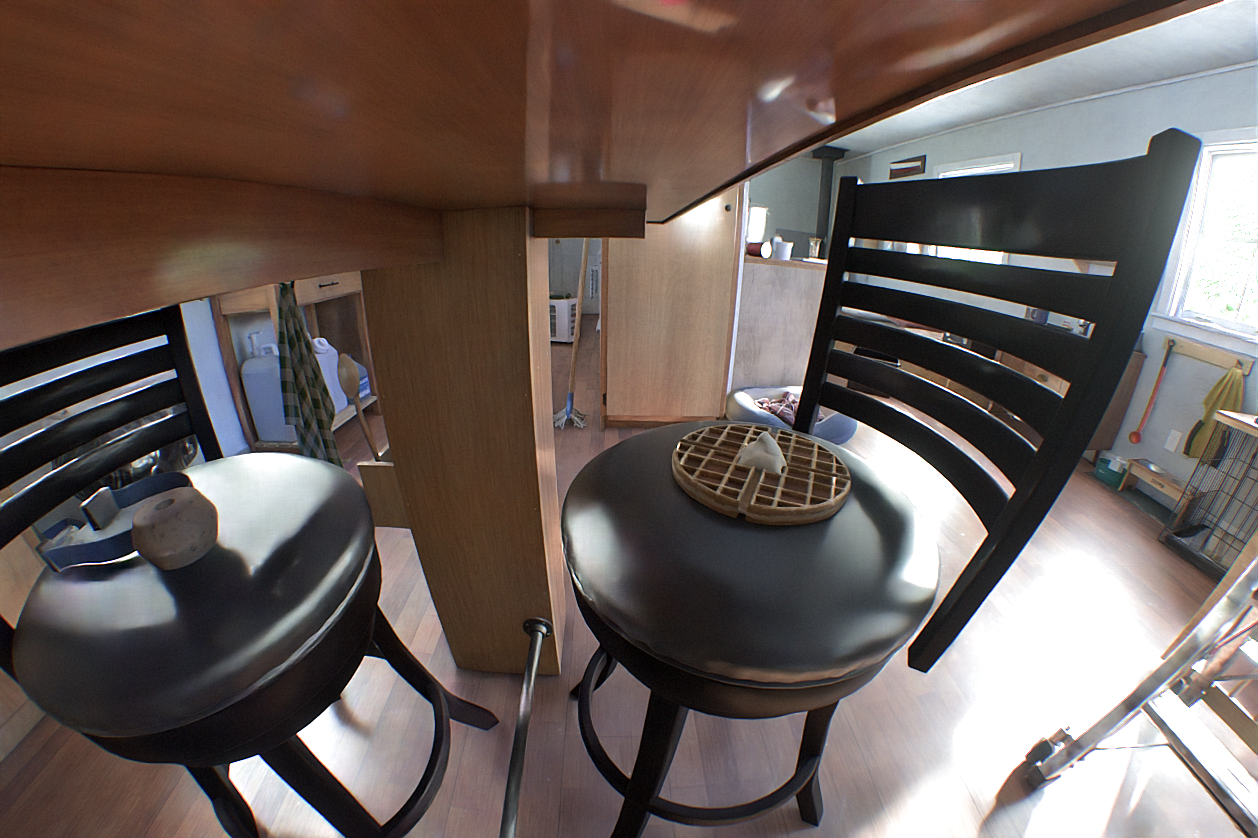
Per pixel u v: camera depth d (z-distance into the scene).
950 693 0.721
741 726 0.720
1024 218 0.263
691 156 0.211
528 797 0.582
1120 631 0.746
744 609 0.264
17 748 0.315
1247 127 0.635
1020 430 2.244
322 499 0.347
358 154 0.168
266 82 0.075
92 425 0.285
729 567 0.289
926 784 0.548
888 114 0.103
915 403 0.421
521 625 0.758
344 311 1.977
